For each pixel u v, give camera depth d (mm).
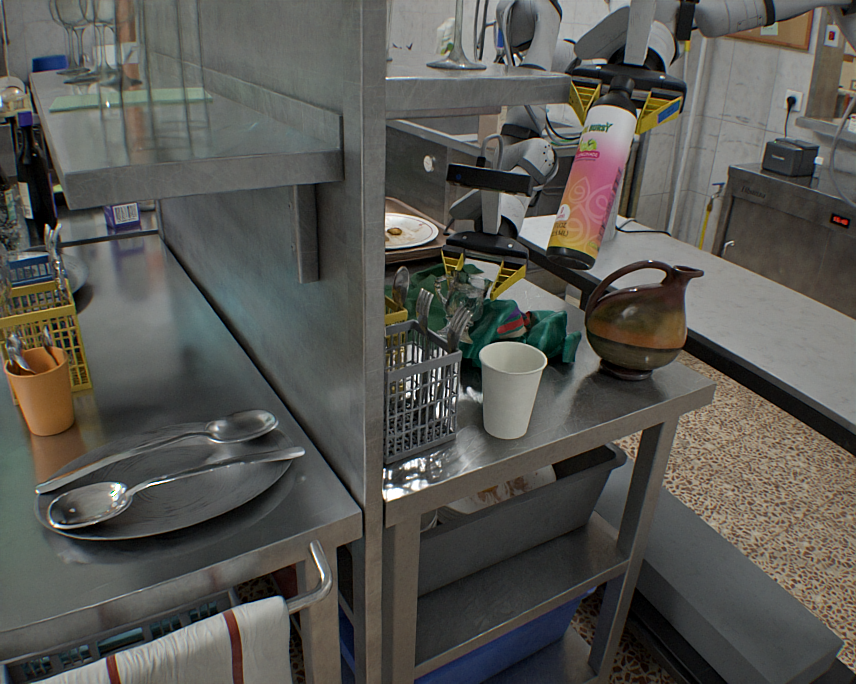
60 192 1772
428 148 3237
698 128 3271
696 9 861
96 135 640
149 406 938
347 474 810
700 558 1562
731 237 2725
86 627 632
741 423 2546
